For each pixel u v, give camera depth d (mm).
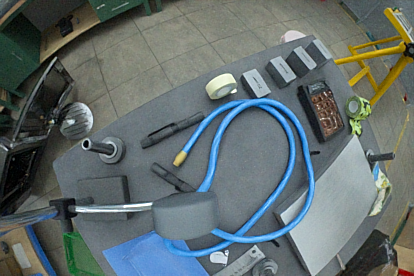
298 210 236
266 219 262
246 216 263
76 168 275
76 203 192
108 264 239
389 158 205
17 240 734
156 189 271
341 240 219
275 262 243
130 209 166
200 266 234
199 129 279
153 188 272
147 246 238
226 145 287
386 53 532
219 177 276
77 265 919
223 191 272
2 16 440
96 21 1141
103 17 1100
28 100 569
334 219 229
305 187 256
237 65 319
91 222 256
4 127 646
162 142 287
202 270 232
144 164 279
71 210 163
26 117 641
